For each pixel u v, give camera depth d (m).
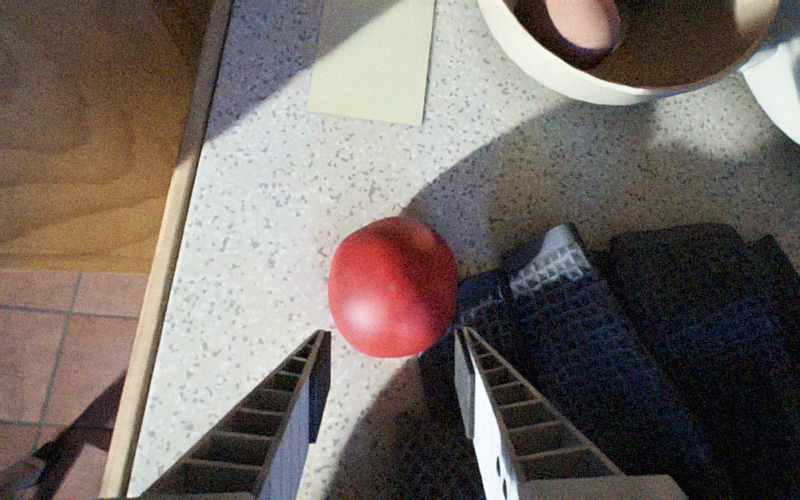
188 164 0.273
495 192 0.292
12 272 1.046
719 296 0.255
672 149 0.314
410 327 0.219
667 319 0.260
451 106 0.301
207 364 0.251
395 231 0.234
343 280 0.226
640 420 0.243
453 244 0.282
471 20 0.316
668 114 0.319
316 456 0.248
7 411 0.988
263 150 0.280
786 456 0.231
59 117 0.254
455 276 0.239
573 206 0.296
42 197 0.248
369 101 0.294
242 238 0.268
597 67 0.306
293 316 0.262
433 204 0.286
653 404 0.239
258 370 0.254
